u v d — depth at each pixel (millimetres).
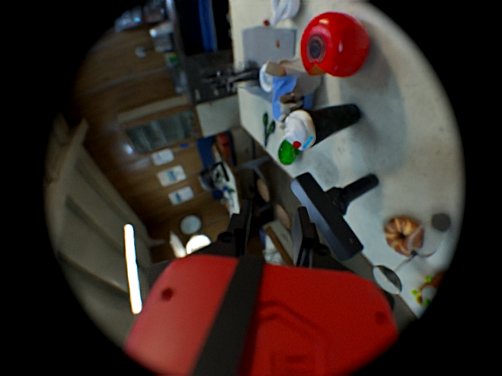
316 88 560
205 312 61
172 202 3697
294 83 516
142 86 2218
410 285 480
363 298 68
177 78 2349
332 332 56
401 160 407
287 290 70
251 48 804
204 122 2589
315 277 77
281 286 72
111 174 2726
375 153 466
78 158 1903
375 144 456
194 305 63
